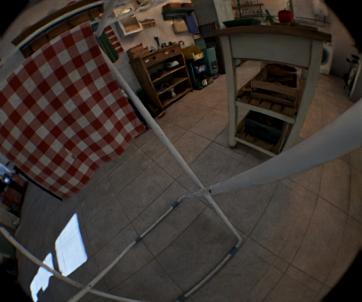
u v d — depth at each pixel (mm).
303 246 351
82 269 576
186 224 713
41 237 852
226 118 1274
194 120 1419
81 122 190
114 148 254
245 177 104
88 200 1088
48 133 158
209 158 1004
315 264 236
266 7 1426
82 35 123
